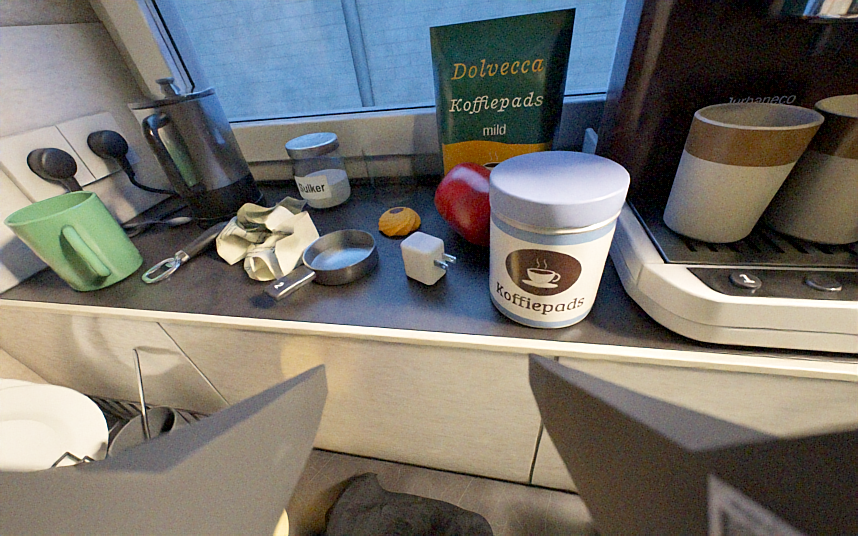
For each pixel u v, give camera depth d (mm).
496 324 280
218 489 58
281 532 386
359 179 580
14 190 418
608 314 275
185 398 464
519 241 231
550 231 214
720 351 236
